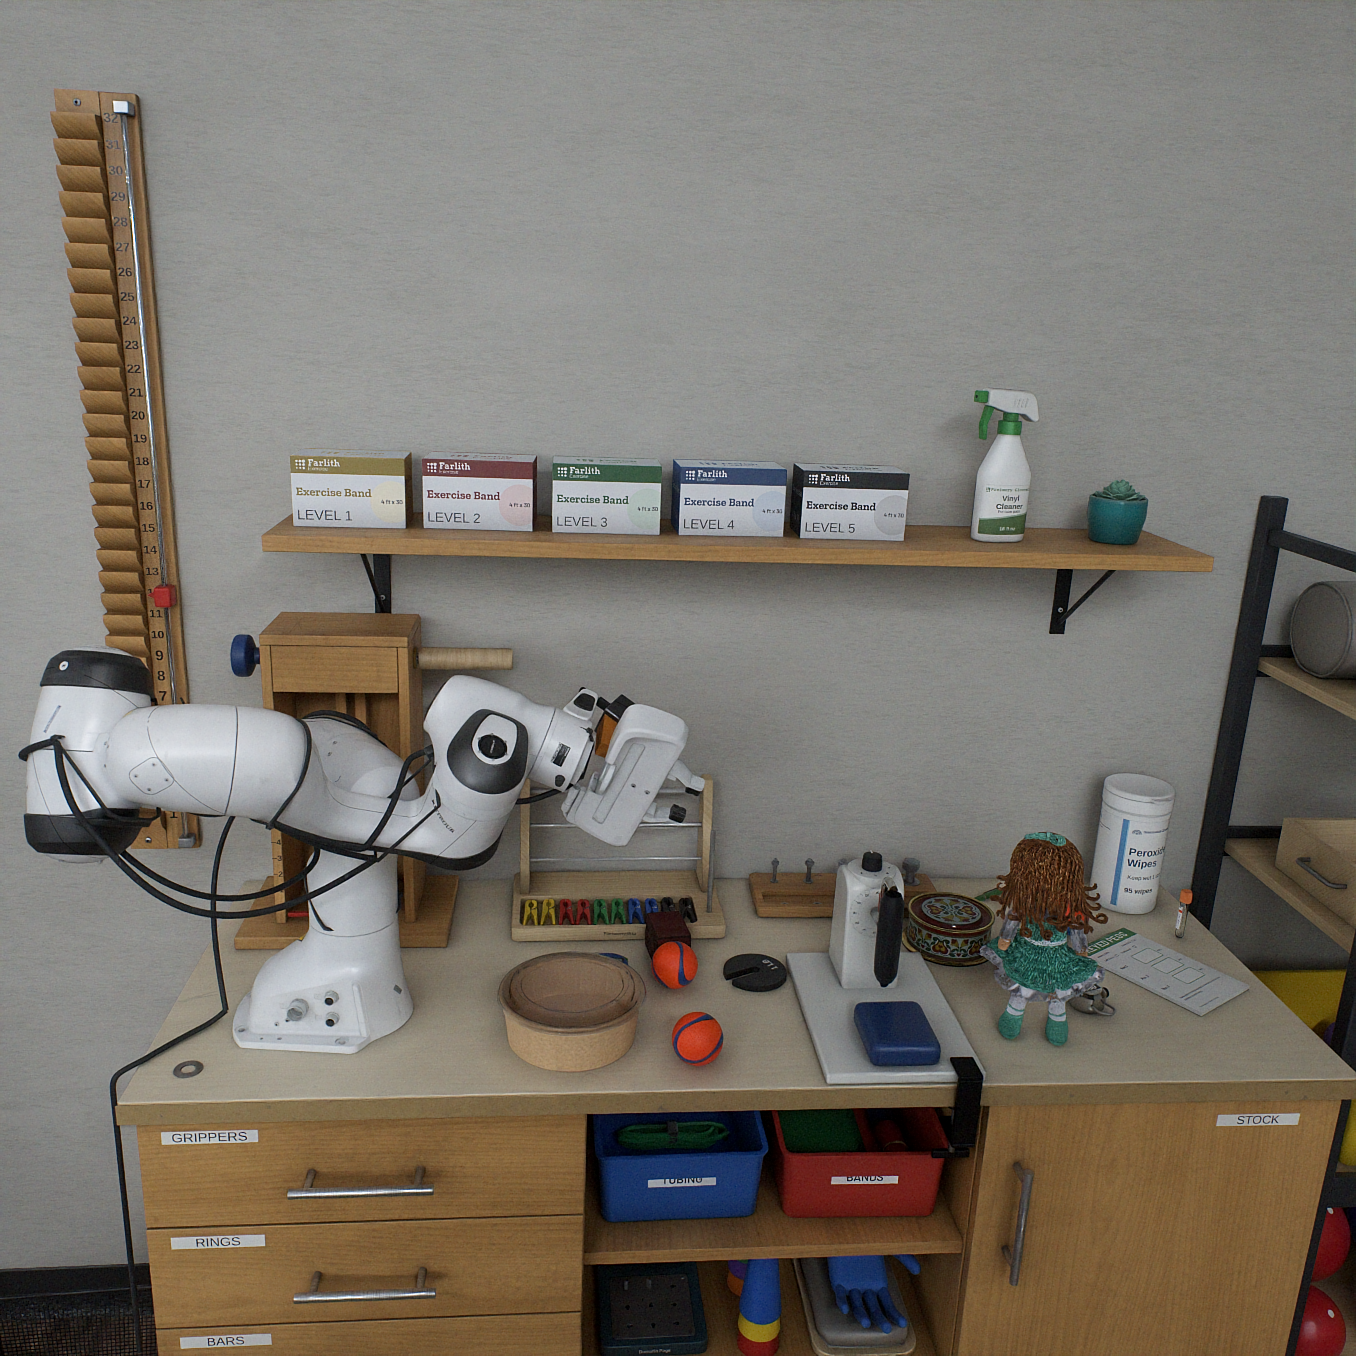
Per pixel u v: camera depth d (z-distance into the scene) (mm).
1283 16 1703
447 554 1597
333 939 1499
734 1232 1600
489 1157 1473
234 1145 1436
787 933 1838
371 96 1631
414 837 1336
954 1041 1550
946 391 1813
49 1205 2081
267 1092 1422
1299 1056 1579
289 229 1670
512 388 1756
